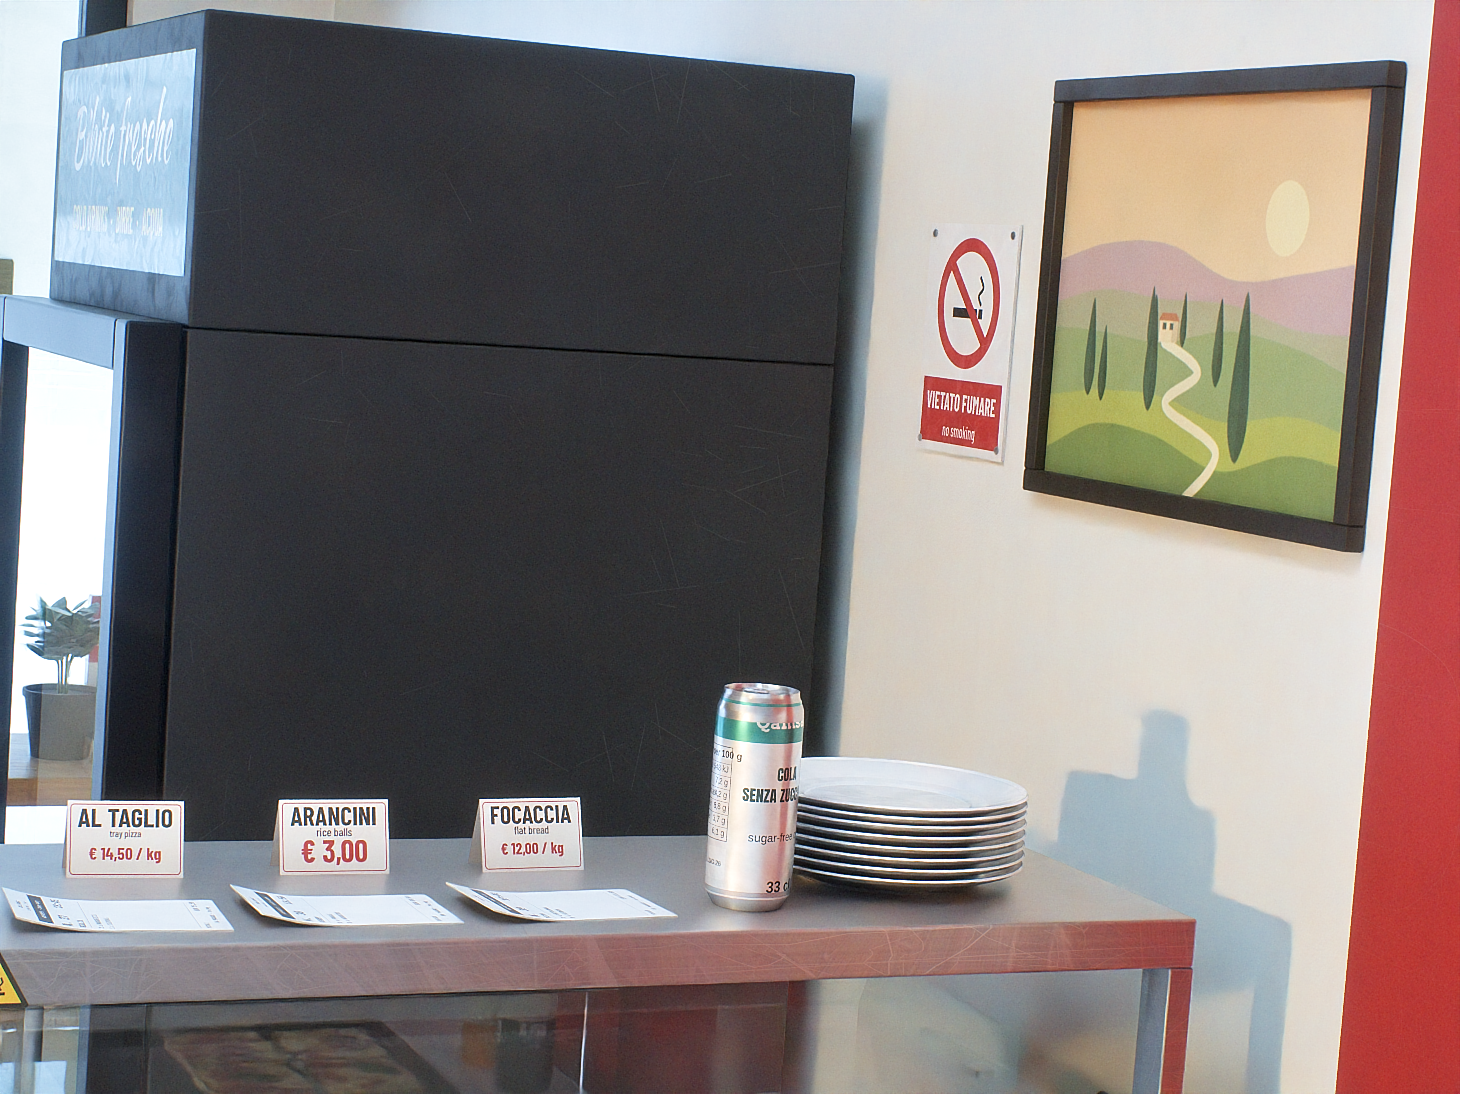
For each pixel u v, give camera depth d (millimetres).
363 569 2569
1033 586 2472
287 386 2525
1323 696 2092
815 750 2847
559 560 2640
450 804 2625
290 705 2557
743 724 1948
